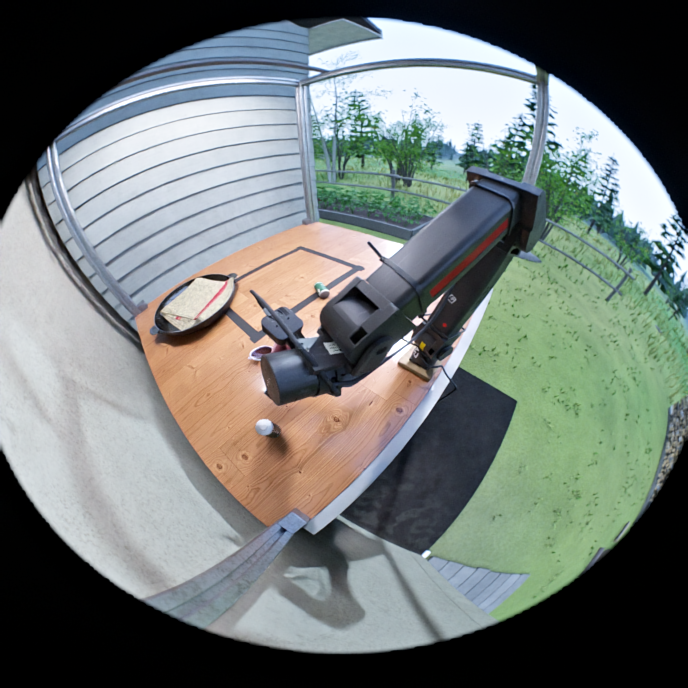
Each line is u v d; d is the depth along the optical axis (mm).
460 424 1149
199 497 296
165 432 435
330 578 213
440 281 164
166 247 663
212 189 653
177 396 415
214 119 370
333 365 197
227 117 397
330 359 202
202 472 413
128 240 498
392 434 372
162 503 188
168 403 400
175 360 486
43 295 153
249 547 126
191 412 392
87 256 324
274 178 834
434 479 931
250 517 357
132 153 251
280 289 670
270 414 402
